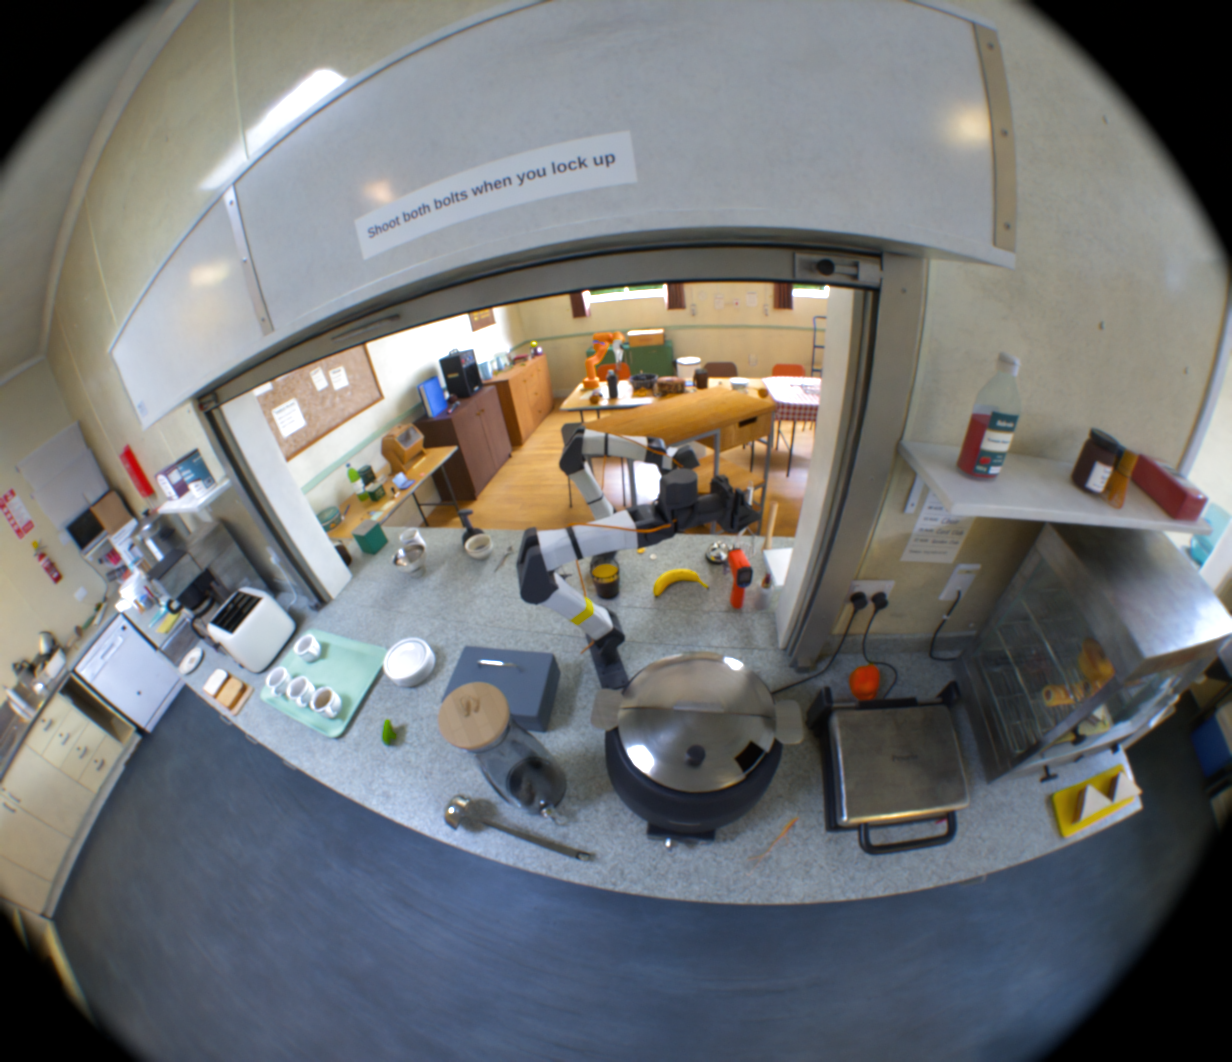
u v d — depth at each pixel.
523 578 0.708
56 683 0.945
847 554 0.629
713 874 0.534
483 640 1.092
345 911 0.992
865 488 0.541
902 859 0.442
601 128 0.211
